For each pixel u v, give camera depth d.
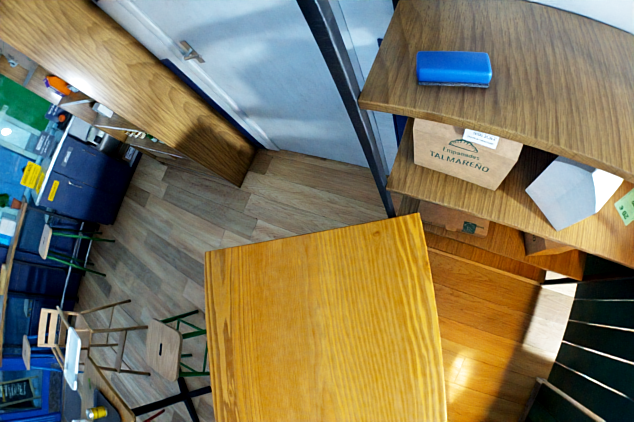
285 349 0.597
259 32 0.756
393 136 1.108
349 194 1.628
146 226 2.255
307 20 0.251
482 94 0.316
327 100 1.055
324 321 0.585
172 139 1.305
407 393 0.480
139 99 1.052
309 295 0.614
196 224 2.008
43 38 0.554
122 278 2.222
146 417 1.717
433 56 0.322
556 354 0.982
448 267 1.323
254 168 1.944
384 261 0.577
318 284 0.614
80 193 2.039
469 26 0.351
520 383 1.014
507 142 0.449
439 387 0.462
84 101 0.958
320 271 0.621
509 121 0.294
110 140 2.559
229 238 1.854
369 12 0.541
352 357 0.542
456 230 0.964
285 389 0.568
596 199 0.355
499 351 1.107
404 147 0.739
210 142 1.558
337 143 1.447
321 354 0.566
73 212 2.009
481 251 1.228
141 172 2.536
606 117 0.240
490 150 0.479
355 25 0.599
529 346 1.054
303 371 0.568
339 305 0.584
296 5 0.603
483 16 0.347
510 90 0.303
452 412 1.096
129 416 0.898
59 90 1.125
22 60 0.697
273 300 0.641
